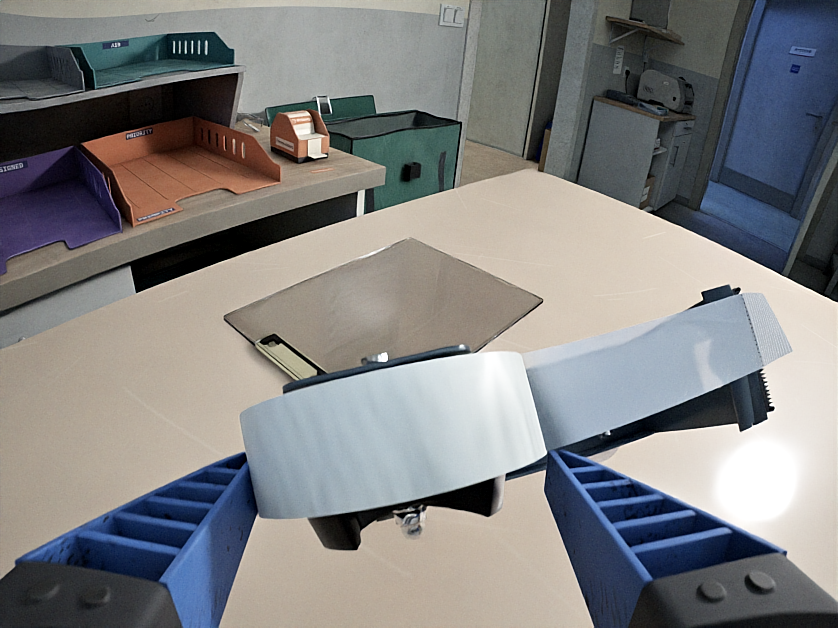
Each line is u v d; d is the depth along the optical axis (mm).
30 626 54
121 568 77
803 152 3858
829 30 3394
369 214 809
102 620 56
